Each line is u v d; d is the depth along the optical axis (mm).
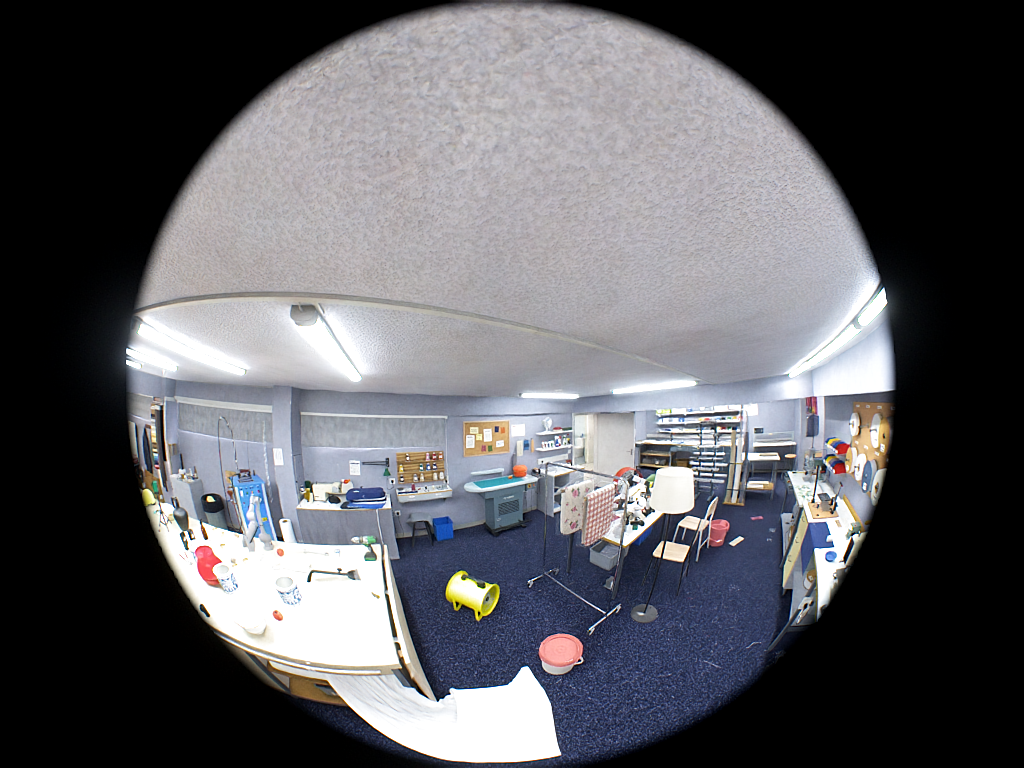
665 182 161
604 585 1790
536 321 652
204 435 1187
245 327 408
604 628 1162
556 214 252
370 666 345
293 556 908
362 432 2770
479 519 3590
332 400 2562
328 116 56
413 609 1424
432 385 2213
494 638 1176
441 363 1202
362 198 185
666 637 803
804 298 230
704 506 2975
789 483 1272
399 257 326
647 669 545
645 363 1231
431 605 1537
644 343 836
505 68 57
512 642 1130
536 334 768
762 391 1766
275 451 1784
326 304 433
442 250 325
